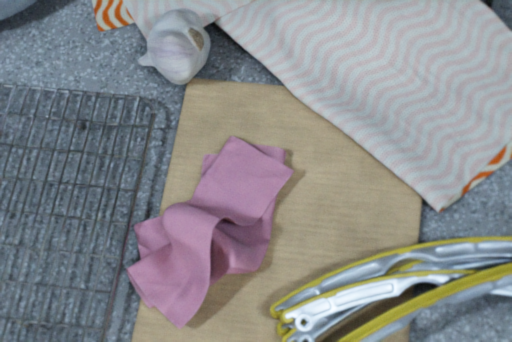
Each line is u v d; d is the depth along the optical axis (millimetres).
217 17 1152
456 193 1050
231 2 1156
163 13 1170
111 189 1068
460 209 1044
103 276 1042
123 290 1033
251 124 1102
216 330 1001
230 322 1004
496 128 1079
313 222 1045
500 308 994
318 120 1098
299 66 1113
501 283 972
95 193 1085
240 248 1014
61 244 1061
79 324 1020
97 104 1135
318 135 1090
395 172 1052
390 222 1038
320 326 976
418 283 1012
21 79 1158
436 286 1009
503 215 1037
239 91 1122
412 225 1035
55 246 1061
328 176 1067
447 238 1031
